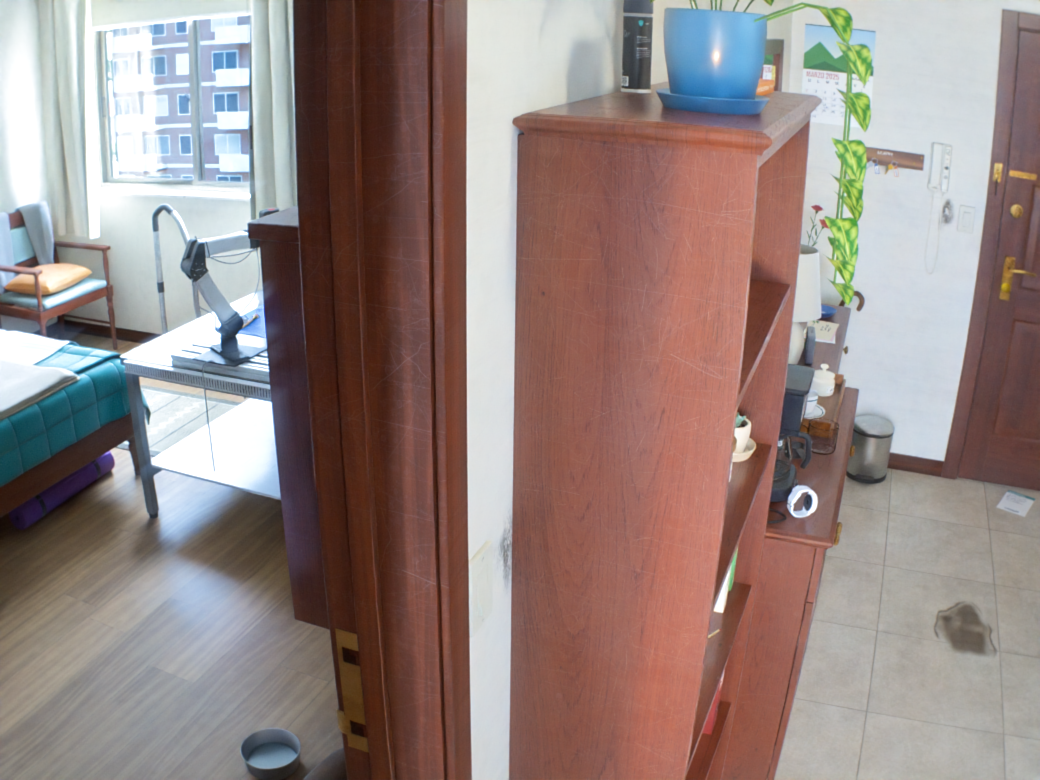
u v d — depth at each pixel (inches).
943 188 146.49
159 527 146.42
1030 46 133.01
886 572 136.38
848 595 131.14
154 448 172.21
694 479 48.35
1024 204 142.89
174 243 212.13
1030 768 95.85
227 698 109.73
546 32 46.59
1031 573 134.29
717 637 73.74
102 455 160.64
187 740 102.27
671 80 48.55
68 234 224.69
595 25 53.54
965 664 114.97
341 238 39.38
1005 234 146.00
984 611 125.81
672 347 46.27
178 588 130.98
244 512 151.79
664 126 41.97
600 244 45.76
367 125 37.58
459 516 44.70
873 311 159.85
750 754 92.08
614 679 54.85
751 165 41.65
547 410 50.10
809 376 84.53
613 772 57.61
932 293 154.59
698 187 42.95
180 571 135.06
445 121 36.79
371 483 43.65
